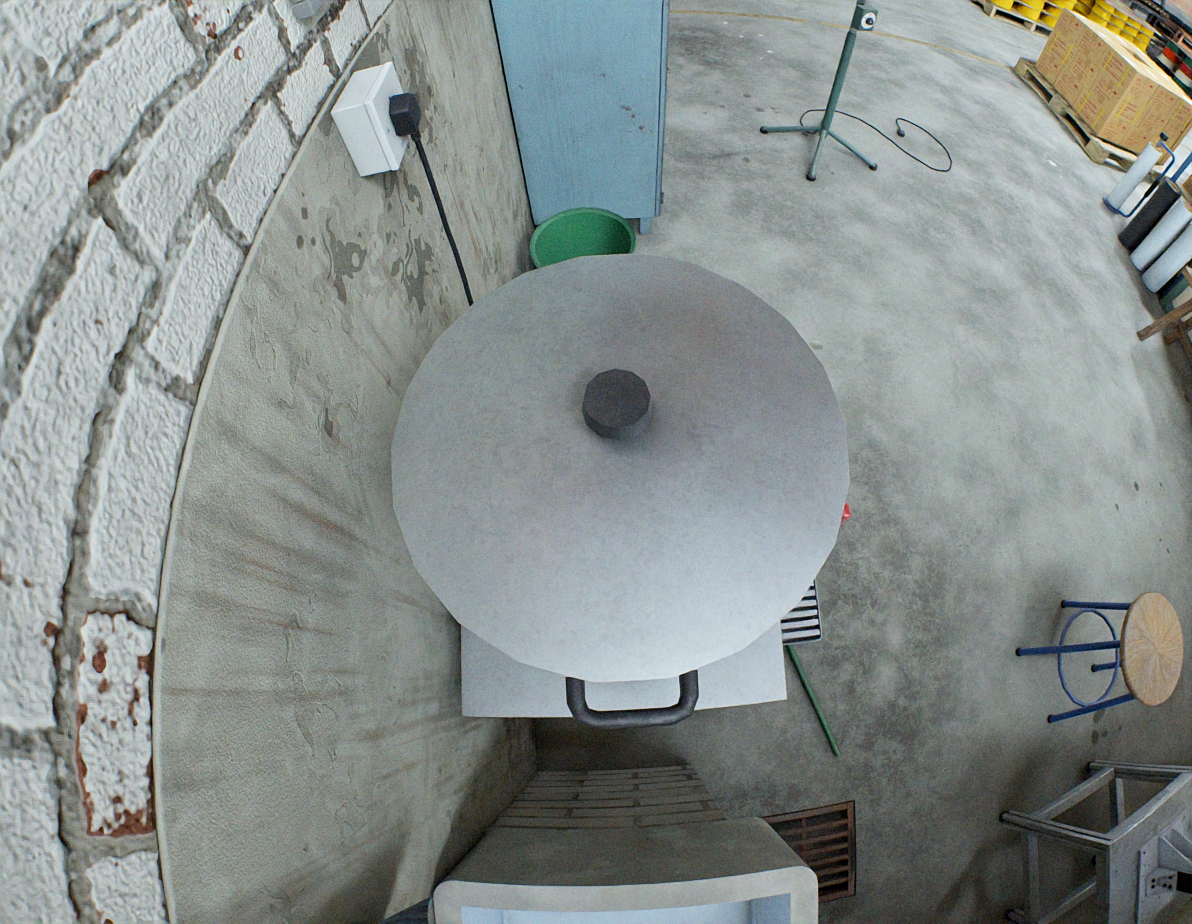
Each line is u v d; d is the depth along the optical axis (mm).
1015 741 1170
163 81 180
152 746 188
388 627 514
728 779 1211
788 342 354
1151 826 645
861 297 1719
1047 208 1957
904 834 1113
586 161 1492
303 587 364
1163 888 540
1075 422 1525
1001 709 1211
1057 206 1970
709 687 658
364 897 348
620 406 293
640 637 288
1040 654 1255
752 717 1266
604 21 1037
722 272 1763
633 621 290
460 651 750
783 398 333
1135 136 1981
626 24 1048
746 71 2309
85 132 139
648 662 286
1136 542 1348
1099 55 1776
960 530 1411
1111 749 1107
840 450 326
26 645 125
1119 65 1656
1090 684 1198
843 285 1739
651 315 353
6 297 117
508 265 1292
